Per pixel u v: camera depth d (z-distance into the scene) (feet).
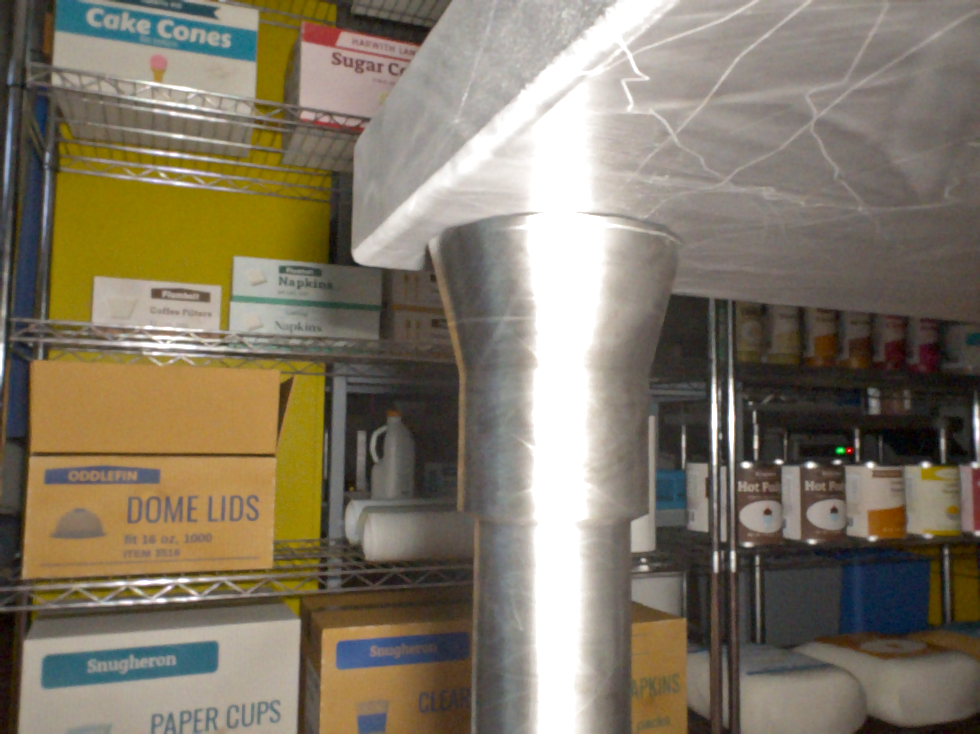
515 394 0.635
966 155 0.478
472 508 0.654
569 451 0.624
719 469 5.569
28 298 6.382
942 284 0.865
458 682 4.947
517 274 0.623
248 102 4.810
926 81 0.381
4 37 12.692
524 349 0.632
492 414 0.646
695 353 16.691
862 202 0.574
